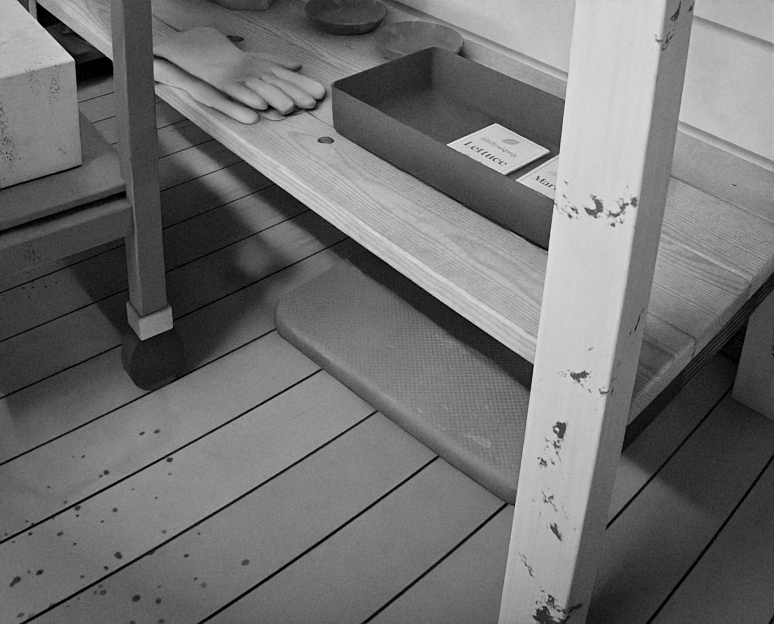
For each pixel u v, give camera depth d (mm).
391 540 776
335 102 897
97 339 1000
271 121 932
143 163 853
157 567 727
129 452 848
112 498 791
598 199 519
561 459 575
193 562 736
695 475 852
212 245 1197
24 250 787
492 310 663
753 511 805
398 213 782
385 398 914
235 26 1178
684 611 704
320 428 904
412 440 895
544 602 611
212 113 940
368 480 842
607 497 589
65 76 848
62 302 1055
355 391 946
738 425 917
